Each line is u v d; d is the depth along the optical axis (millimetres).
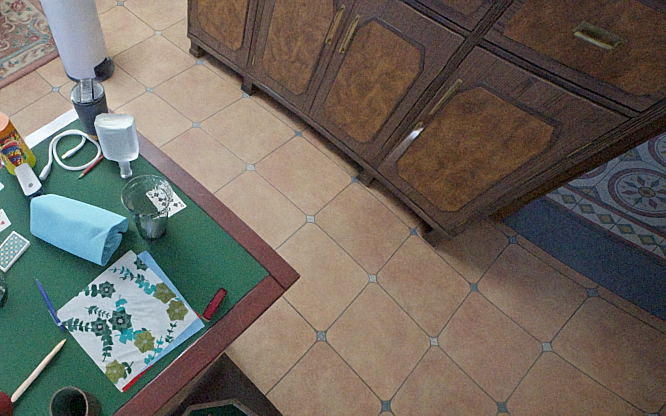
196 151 1663
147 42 1942
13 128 642
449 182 1261
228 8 1494
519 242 1563
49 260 668
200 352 620
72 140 766
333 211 1577
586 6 820
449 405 1310
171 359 615
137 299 642
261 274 668
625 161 1719
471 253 1537
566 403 1324
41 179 724
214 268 669
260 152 1674
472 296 1466
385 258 1510
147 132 1699
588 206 1633
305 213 1568
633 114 870
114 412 590
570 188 1667
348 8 1140
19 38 1909
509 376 1353
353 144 1507
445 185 1281
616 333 1424
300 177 1632
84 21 1531
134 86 1813
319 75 1389
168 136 1692
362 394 1321
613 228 1593
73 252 648
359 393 1322
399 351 1377
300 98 1554
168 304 641
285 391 1321
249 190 1596
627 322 1441
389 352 1375
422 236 1548
